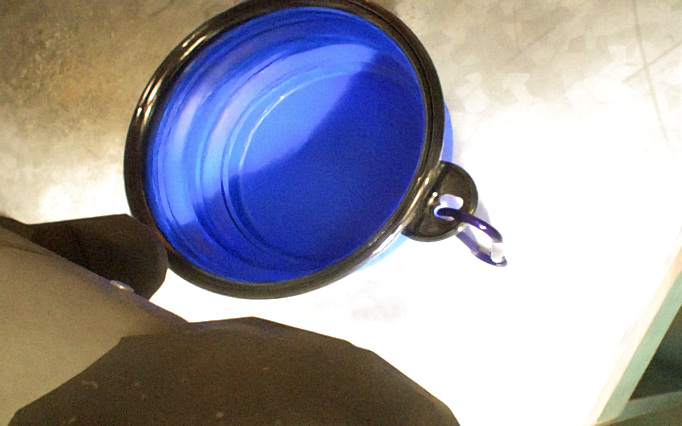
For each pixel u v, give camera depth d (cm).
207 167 35.9
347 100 34.6
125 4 42.3
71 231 16.6
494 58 32.2
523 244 30.3
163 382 5.3
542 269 29.8
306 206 34.6
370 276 33.0
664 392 69.5
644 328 30.9
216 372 5.4
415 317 31.7
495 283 30.5
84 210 41.0
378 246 27.3
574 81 30.5
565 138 30.3
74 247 16.2
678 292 44.7
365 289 33.0
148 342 5.9
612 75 29.9
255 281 29.6
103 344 6.0
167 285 37.7
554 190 30.1
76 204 41.4
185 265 31.0
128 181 33.1
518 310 29.9
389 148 33.3
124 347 5.9
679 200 28.0
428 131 27.3
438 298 31.4
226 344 5.8
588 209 29.4
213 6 39.5
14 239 7.5
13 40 46.0
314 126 35.1
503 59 32.0
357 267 27.6
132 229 17.2
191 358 5.6
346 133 34.3
